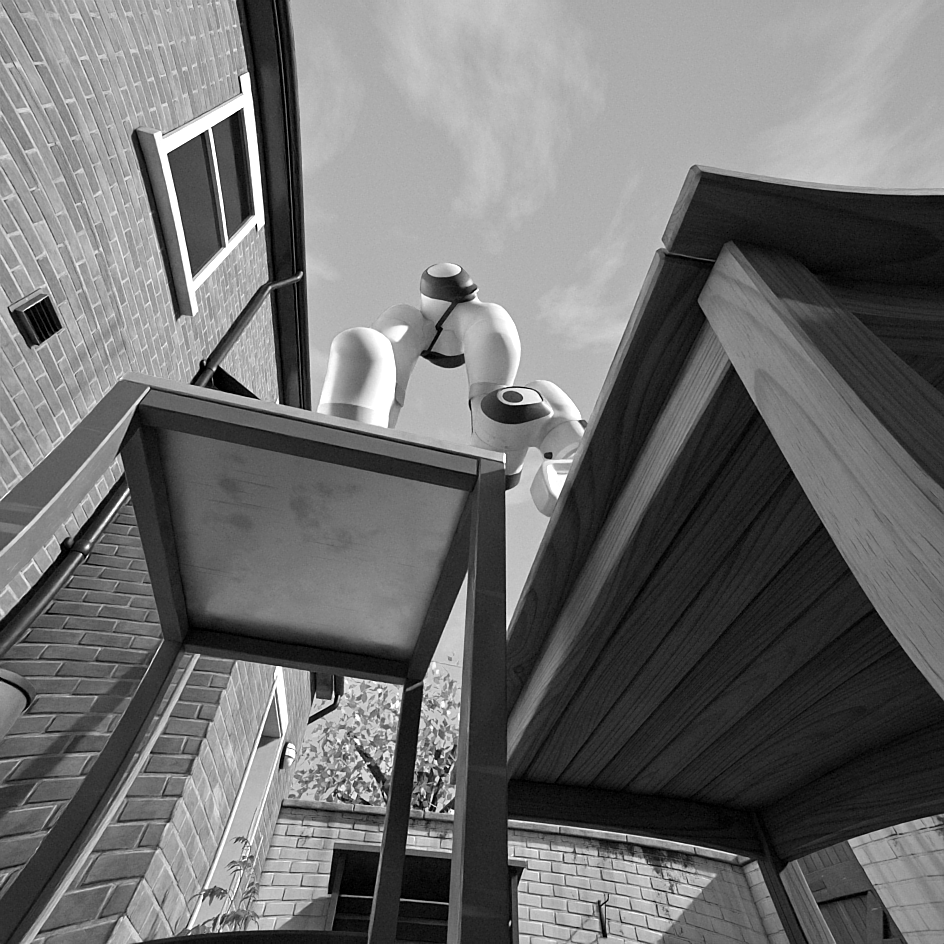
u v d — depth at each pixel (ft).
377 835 16.342
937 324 1.342
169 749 8.365
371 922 2.100
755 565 2.314
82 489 1.484
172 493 2.058
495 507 1.719
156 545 2.127
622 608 2.564
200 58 12.662
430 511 2.062
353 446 1.768
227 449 1.900
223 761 9.681
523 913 15.709
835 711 3.099
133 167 10.543
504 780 1.158
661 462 1.727
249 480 1.995
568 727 3.428
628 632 2.696
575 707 3.246
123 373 11.032
